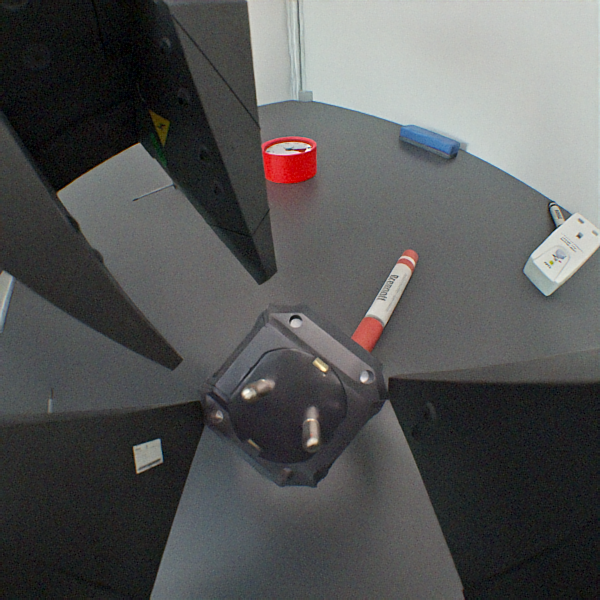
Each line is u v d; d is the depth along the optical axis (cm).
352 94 60.5
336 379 7.4
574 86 20.2
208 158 6.3
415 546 10.1
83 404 15.7
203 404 9.4
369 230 26.8
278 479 8.4
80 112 5.3
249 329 19.9
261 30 53.0
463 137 43.5
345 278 22.7
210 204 8.3
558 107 24.2
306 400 7.3
